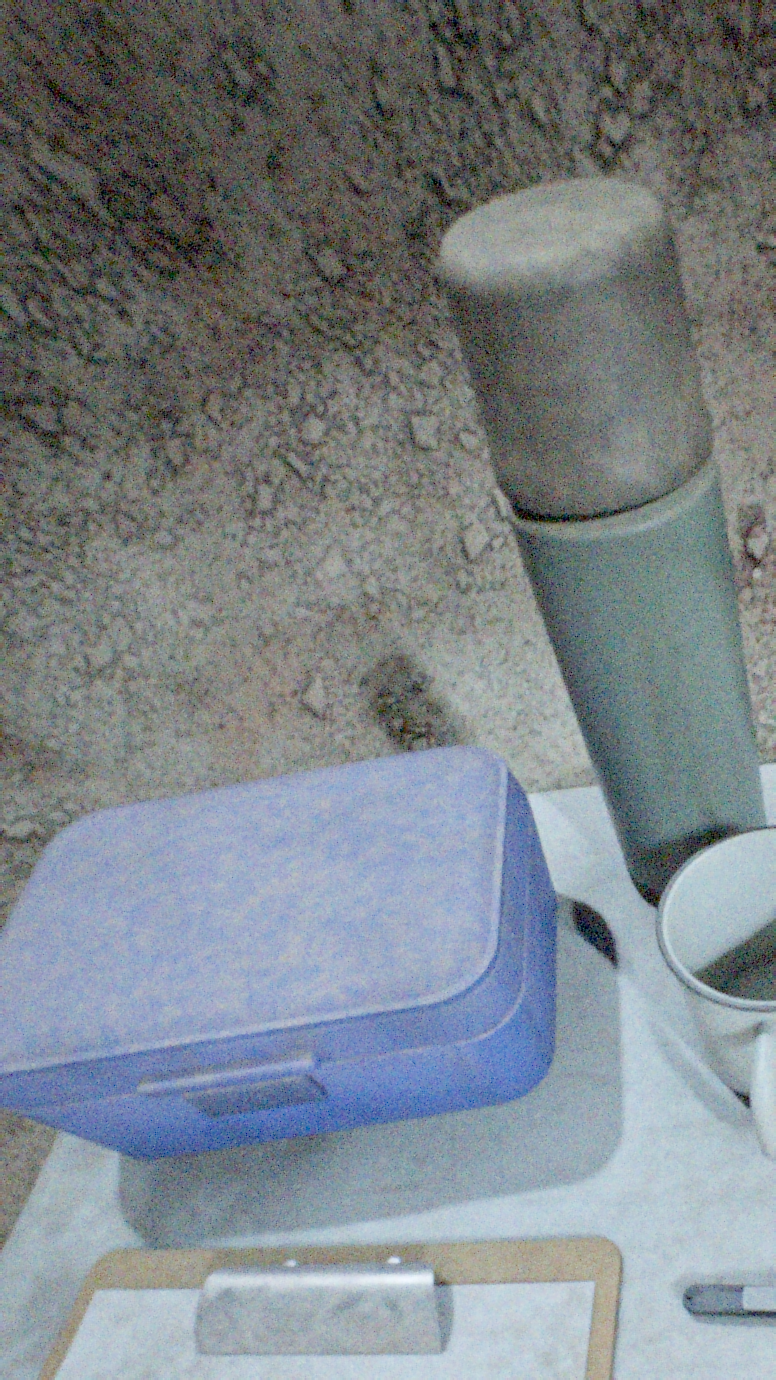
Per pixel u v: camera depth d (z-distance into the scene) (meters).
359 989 0.318
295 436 0.893
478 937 0.327
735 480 0.895
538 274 0.233
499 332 0.245
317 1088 0.346
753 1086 0.301
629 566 0.295
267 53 0.736
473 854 0.351
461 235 0.248
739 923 0.390
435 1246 0.353
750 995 0.403
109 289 0.827
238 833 0.376
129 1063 0.327
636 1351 0.323
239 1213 0.377
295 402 0.882
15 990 0.339
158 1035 0.321
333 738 1.028
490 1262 0.347
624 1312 0.332
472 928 0.329
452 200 0.759
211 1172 0.391
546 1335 0.326
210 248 0.811
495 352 0.250
